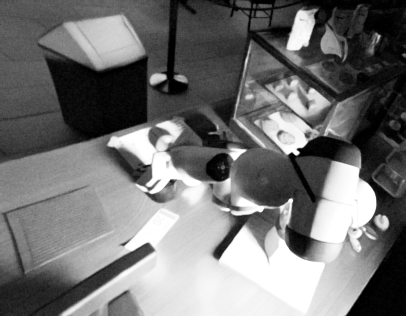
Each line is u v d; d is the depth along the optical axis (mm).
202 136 1311
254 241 1022
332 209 485
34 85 2339
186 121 1344
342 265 1090
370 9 6085
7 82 2301
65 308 493
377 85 1173
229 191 785
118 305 643
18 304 781
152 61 3010
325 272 1048
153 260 579
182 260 917
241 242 1003
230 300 883
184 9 4066
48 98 2285
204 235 997
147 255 565
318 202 485
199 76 3095
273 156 538
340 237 502
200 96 2872
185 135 891
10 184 946
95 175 1021
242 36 4073
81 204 939
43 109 2206
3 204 908
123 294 656
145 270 580
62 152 1048
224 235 1020
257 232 1049
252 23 4490
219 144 785
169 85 2776
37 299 787
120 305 643
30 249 844
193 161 719
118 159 1092
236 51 3724
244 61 1182
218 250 977
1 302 782
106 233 902
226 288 903
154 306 816
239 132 1353
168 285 858
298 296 940
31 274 814
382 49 1329
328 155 503
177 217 1008
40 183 961
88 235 886
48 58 1851
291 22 5061
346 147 513
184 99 2765
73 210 922
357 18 1401
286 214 903
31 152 1960
